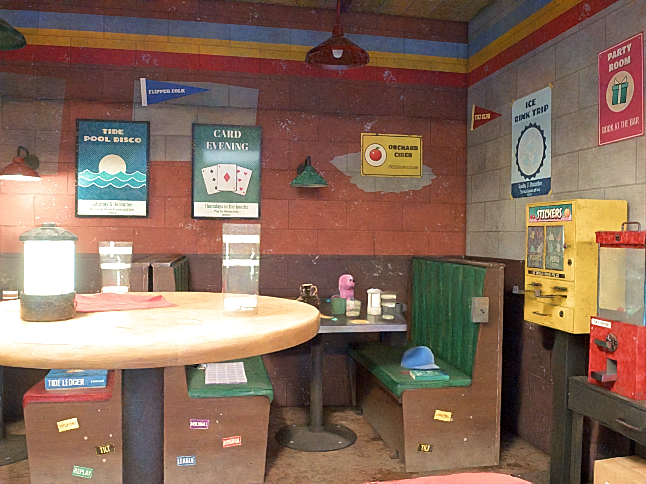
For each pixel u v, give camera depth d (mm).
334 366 3891
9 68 3457
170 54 3646
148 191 3620
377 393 3356
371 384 3489
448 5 3746
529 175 3228
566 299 2401
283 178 3802
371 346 3705
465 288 3068
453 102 4028
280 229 3803
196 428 2574
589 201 2348
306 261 3841
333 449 3055
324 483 2644
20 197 3483
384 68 3925
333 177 3868
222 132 3704
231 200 3722
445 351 3329
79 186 3537
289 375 3831
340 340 3896
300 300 3074
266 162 3778
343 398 3907
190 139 3679
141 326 796
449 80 4020
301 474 2742
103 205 3567
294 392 3840
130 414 941
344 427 3399
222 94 3714
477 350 2839
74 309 855
